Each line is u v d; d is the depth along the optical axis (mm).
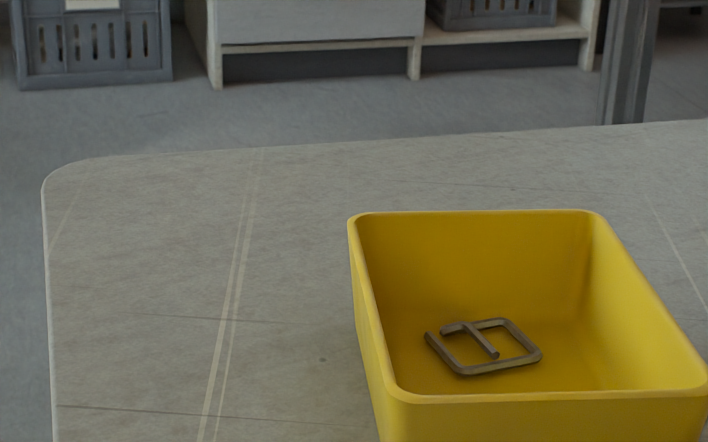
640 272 365
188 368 383
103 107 2836
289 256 455
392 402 303
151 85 2987
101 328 403
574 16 3241
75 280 433
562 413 305
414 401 299
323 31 2954
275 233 472
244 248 460
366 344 358
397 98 2963
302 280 438
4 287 2045
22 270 2101
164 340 398
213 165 531
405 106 2914
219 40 2900
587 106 2954
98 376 377
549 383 377
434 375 378
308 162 538
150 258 450
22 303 1999
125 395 368
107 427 353
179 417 359
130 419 357
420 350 391
